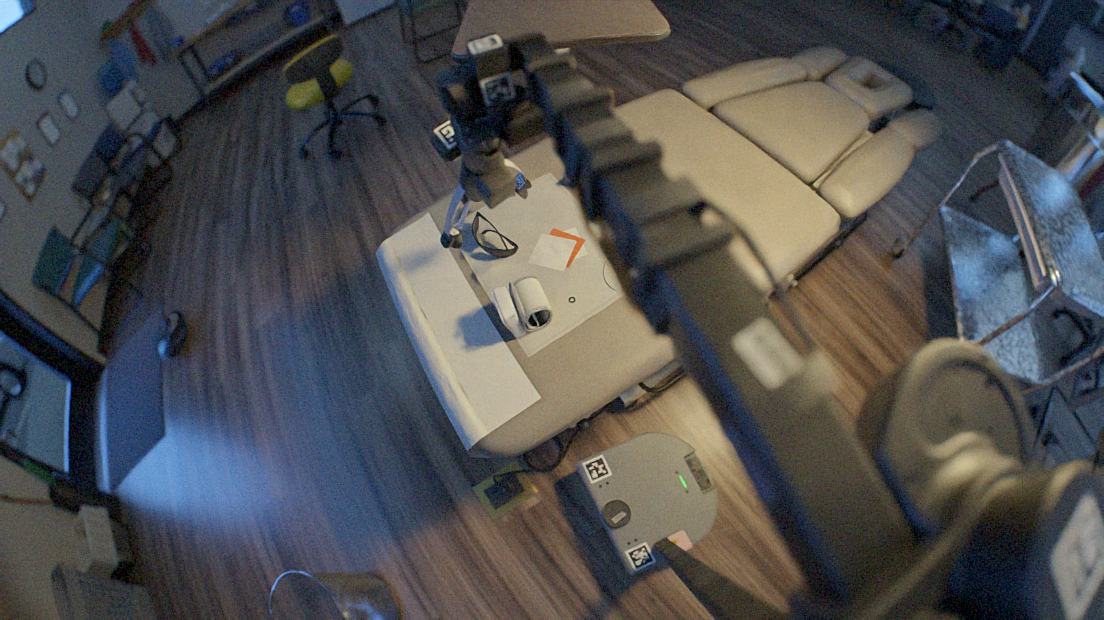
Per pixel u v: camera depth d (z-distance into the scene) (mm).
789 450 159
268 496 985
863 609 111
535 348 710
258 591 789
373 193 1709
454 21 2790
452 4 3056
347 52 2675
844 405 1243
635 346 720
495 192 442
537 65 312
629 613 925
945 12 4330
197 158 2068
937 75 2698
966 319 991
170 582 662
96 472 752
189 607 639
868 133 1229
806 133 1052
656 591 960
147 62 1705
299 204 1693
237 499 951
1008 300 1031
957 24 4044
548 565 991
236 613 711
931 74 2683
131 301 1347
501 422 640
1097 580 59
